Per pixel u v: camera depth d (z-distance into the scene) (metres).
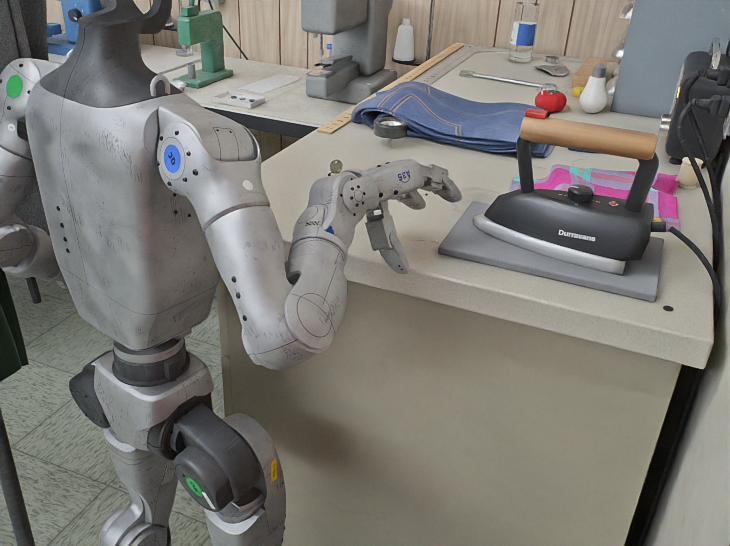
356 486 1.157
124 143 0.684
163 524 1.190
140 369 0.881
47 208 0.812
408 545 1.170
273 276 0.651
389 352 1.011
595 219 0.887
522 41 1.896
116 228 0.731
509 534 1.073
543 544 1.055
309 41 2.335
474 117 1.372
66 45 2.313
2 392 2.037
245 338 0.675
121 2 0.756
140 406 0.877
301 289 0.665
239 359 1.134
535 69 1.874
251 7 2.363
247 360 1.128
